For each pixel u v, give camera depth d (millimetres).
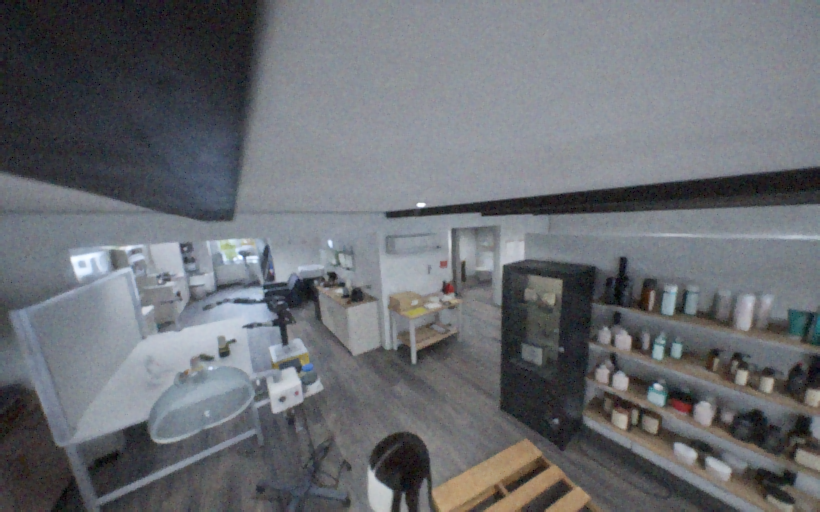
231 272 6874
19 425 1259
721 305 1182
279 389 1236
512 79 233
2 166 213
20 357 1478
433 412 2089
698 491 1435
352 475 1587
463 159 531
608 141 435
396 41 179
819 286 1054
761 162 663
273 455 1742
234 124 136
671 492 1434
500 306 4584
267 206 1615
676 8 158
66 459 1536
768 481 1159
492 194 1288
